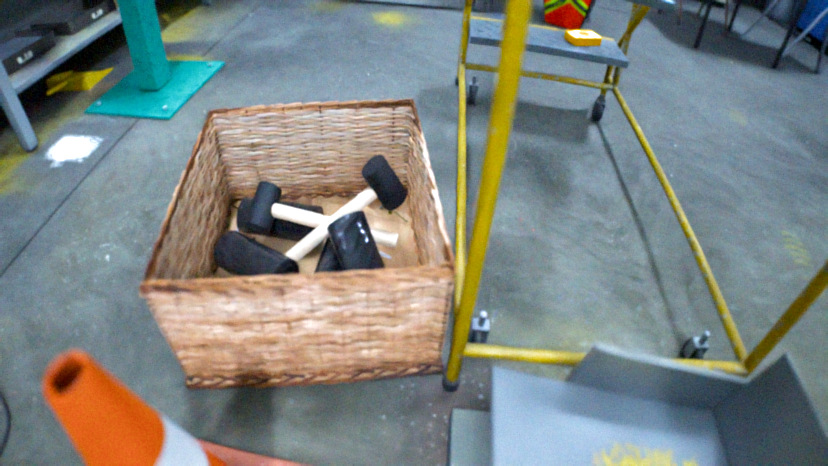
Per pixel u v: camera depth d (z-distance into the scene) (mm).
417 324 735
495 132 472
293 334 715
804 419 447
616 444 530
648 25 2584
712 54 2342
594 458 509
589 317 936
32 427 678
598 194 1252
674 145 1493
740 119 1723
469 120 1509
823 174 1450
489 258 1054
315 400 782
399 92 1633
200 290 624
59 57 1419
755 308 955
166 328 691
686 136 1552
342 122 1043
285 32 2063
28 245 1003
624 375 561
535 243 1096
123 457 335
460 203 990
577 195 1243
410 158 1078
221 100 1561
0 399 701
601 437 532
